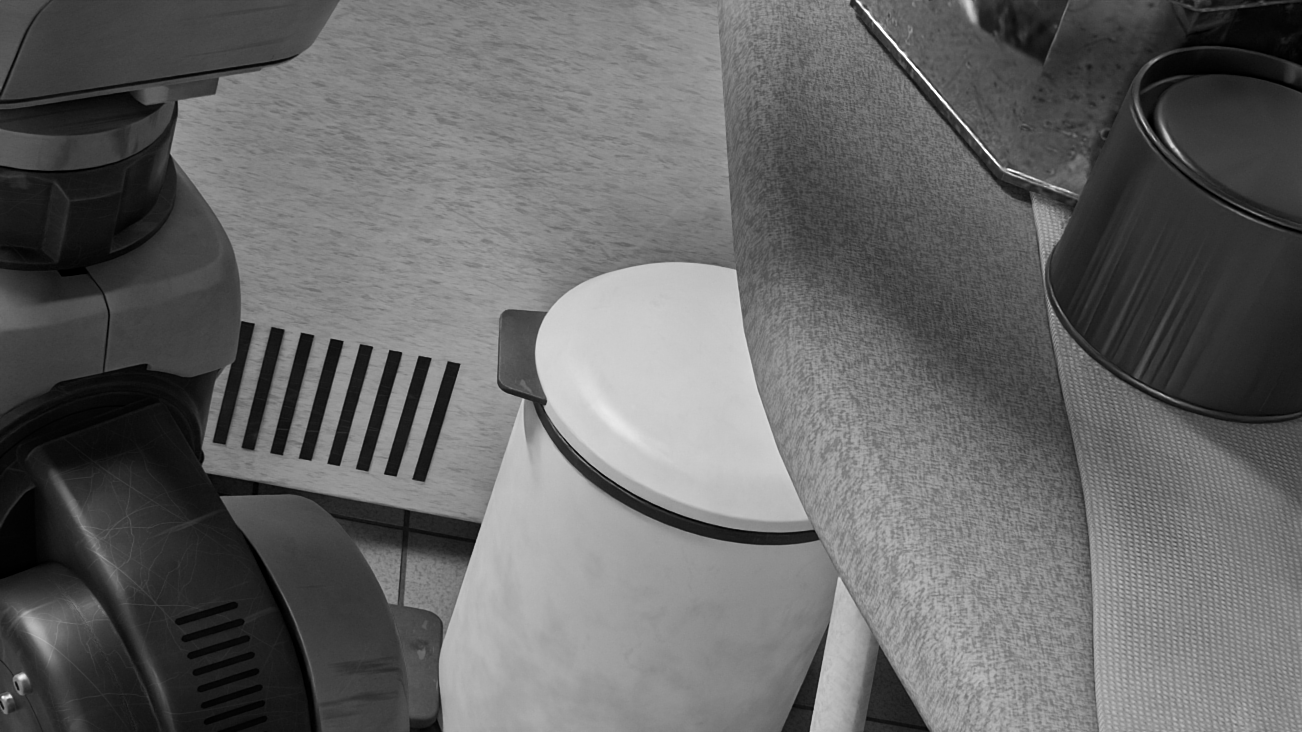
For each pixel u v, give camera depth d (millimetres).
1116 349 699
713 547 1560
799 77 773
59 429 831
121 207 819
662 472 1542
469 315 1759
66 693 793
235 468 1835
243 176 1691
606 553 1581
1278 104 710
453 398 1801
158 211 840
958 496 654
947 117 772
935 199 745
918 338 697
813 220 723
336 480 1842
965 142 770
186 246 837
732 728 1668
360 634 836
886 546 643
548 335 1610
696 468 1542
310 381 1790
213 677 806
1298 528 676
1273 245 667
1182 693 618
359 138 1675
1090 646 627
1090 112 738
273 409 1804
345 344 1772
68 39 722
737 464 1547
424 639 1773
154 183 830
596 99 1661
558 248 1728
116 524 814
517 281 1744
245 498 856
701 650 1610
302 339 1768
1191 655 629
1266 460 693
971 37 759
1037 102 741
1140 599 639
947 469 661
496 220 1714
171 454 831
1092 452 675
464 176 1694
